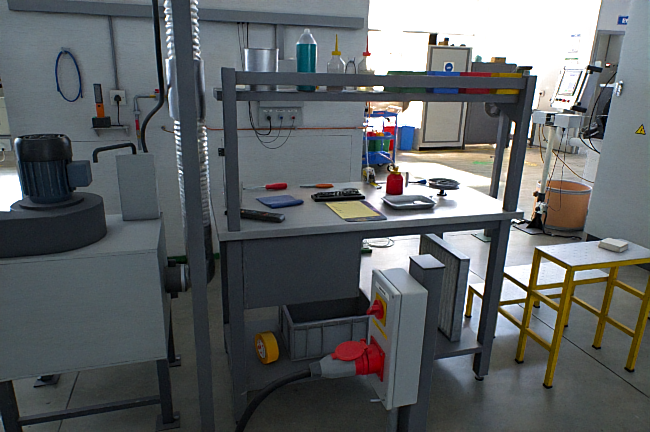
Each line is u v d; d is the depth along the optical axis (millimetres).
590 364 2219
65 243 1509
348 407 1896
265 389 1181
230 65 2959
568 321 2604
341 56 3141
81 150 2862
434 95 1612
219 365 2143
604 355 2294
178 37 1246
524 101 1677
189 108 1308
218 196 1920
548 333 2478
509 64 8201
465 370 2151
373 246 3642
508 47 9659
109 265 1534
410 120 8410
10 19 2565
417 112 8134
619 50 11061
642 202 3292
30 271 1469
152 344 1661
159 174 3036
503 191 5481
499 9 9859
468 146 8835
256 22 2876
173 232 3176
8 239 1442
